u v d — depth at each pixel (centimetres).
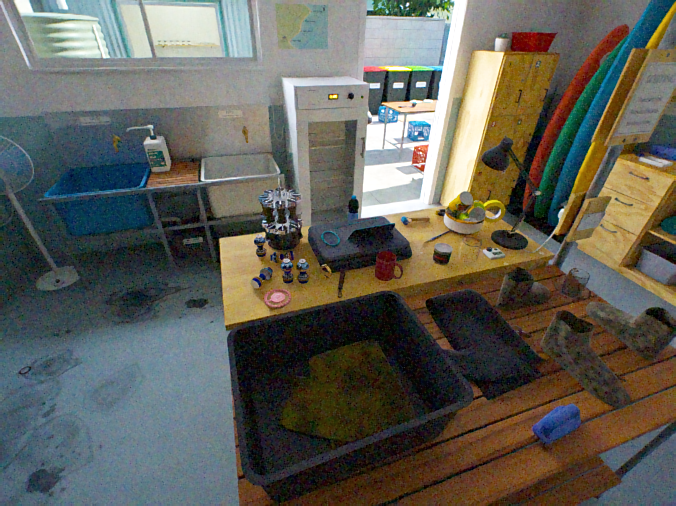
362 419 89.6
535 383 102.0
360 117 260.9
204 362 206.5
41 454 160.8
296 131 251.2
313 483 74.7
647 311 111.6
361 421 89.2
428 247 156.2
